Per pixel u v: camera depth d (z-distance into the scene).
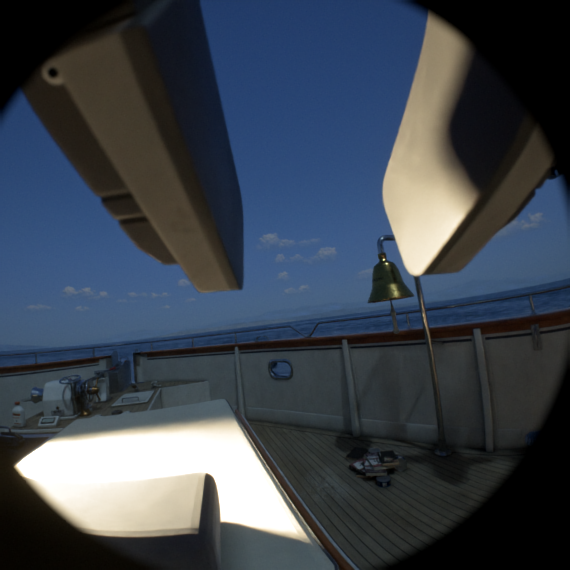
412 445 1.911
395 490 1.418
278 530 0.398
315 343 2.622
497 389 1.596
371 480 1.569
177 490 0.388
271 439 2.447
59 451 0.768
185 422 1.028
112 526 0.291
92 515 0.311
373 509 1.290
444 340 1.869
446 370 1.846
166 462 0.691
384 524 1.153
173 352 3.681
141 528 0.293
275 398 2.888
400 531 1.073
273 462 0.879
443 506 1.166
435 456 1.687
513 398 1.516
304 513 0.544
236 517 0.444
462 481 1.330
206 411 1.154
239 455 0.703
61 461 0.692
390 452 1.710
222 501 0.498
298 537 0.376
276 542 0.370
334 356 2.487
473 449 1.639
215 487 0.423
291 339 2.796
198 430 0.927
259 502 0.484
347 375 2.354
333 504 1.396
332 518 1.277
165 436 0.890
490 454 1.508
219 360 3.357
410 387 2.022
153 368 3.783
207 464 0.665
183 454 0.736
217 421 1.007
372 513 1.259
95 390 2.292
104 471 0.642
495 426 1.575
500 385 1.585
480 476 1.315
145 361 3.844
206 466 0.655
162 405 3.207
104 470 0.648
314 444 2.226
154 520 0.312
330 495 1.486
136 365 3.834
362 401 2.284
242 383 3.151
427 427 1.903
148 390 3.129
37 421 1.978
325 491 1.535
